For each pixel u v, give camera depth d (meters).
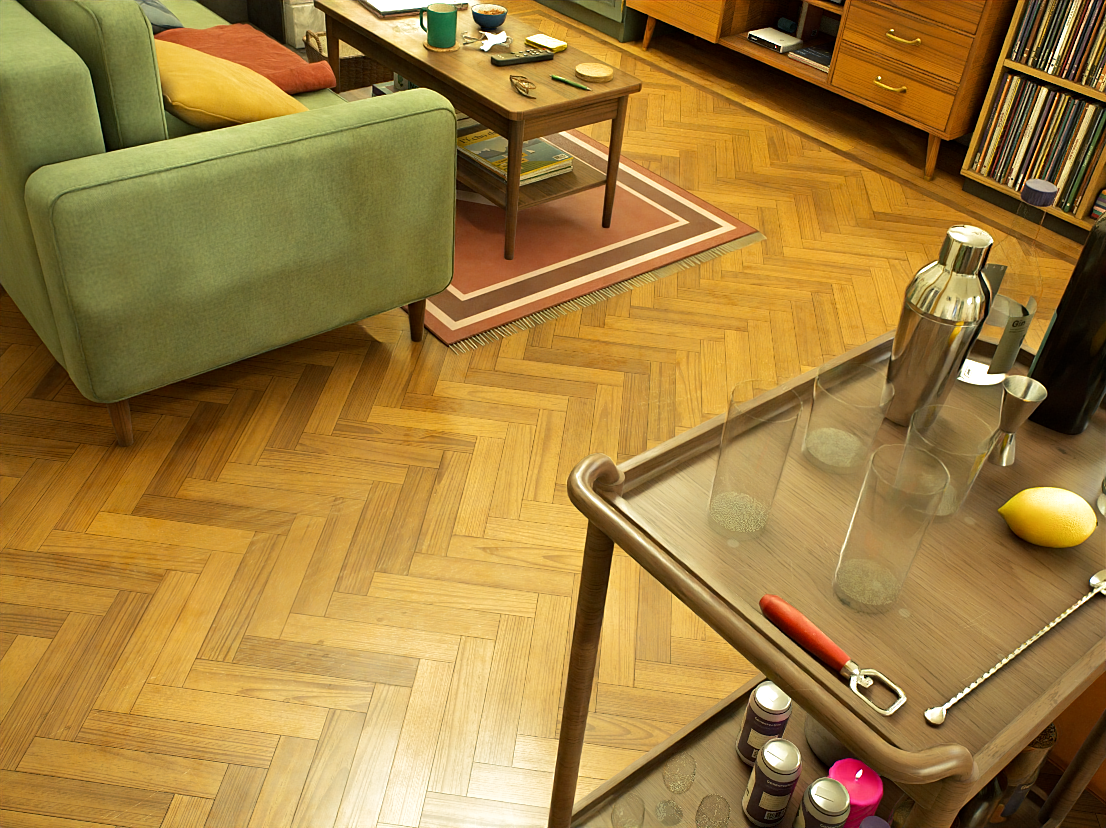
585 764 1.617
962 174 3.354
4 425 2.143
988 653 0.897
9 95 1.702
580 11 4.460
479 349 2.485
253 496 2.032
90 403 2.219
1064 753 1.476
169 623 1.773
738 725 1.544
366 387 2.335
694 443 1.074
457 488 2.093
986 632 0.915
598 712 1.695
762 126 3.712
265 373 2.348
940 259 1.048
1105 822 1.604
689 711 1.709
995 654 0.896
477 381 2.383
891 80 3.364
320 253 2.106
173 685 1.675
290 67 2.570
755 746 1.454
